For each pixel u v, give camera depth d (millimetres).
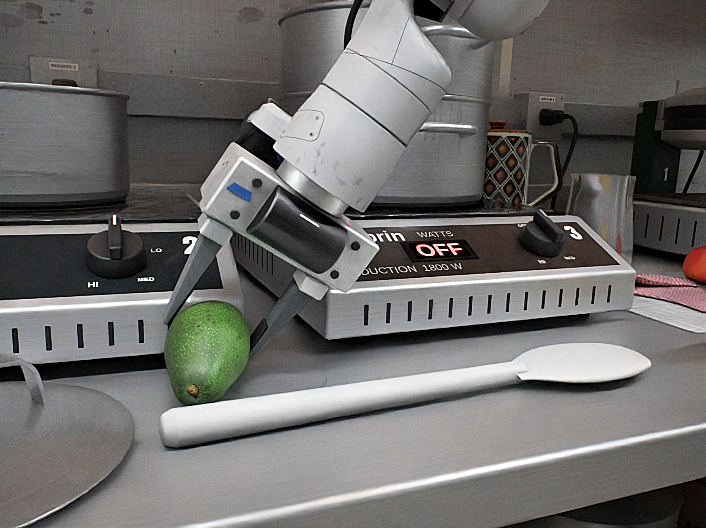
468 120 660
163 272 465
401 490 312
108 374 444
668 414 406
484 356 507
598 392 439
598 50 1223
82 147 566
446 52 624
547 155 1225
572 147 1077
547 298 569
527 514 347
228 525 279
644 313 650
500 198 965
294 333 552
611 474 366
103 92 574
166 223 522
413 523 318
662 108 1054
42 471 291
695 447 391
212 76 959
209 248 399
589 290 587
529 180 1221
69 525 272
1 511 264
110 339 432
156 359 477
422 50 367
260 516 285
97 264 442
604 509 944
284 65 691
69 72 843
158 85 906
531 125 1141
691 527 1133
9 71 833
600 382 435
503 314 553
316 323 507
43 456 301
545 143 994
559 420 392
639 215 1011
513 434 371
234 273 480
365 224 572
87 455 311
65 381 429
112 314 430
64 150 554
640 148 1113
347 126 371
